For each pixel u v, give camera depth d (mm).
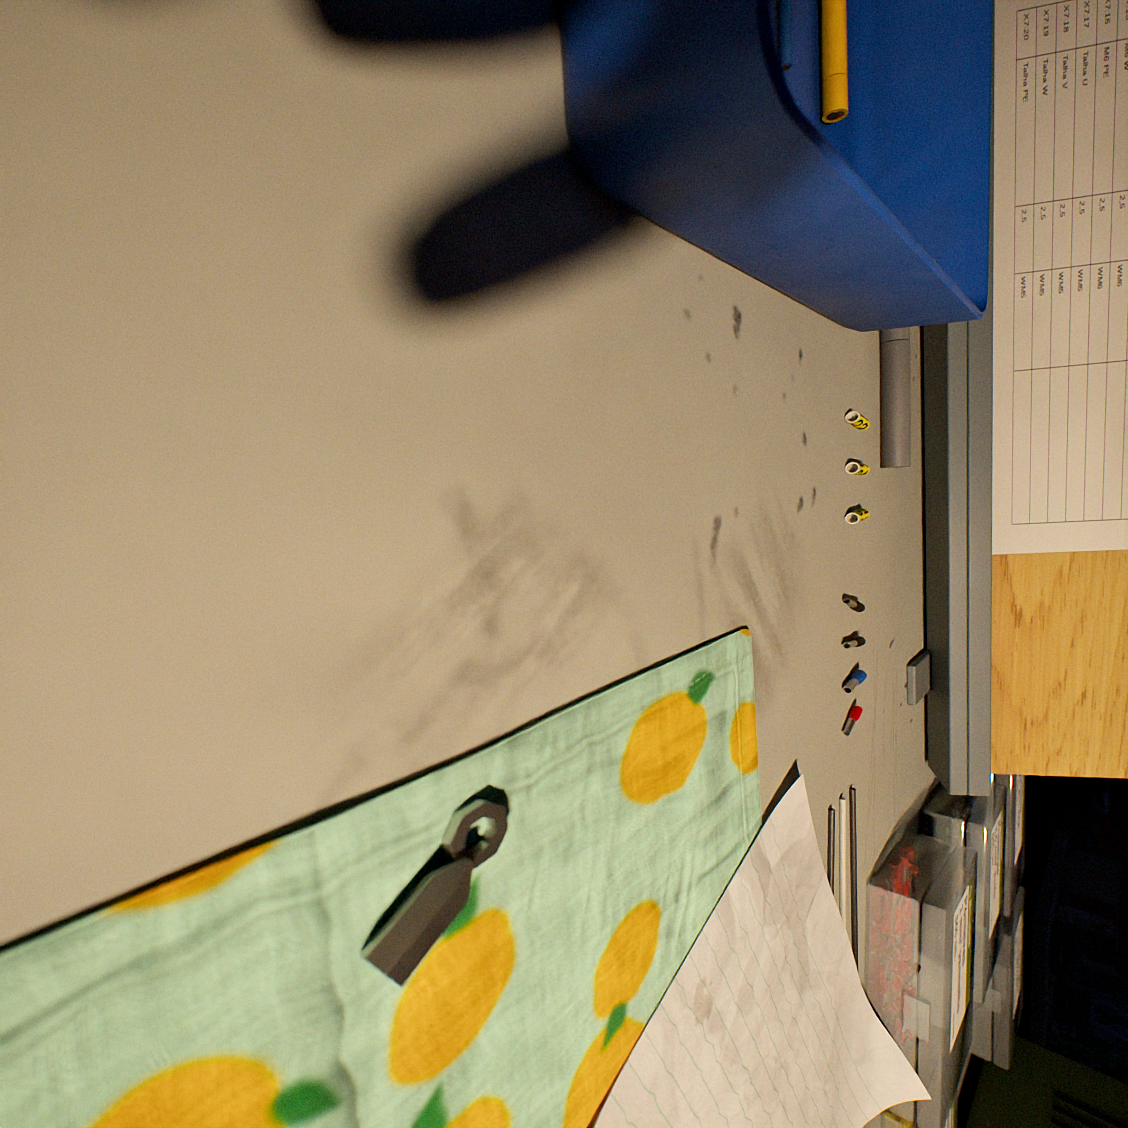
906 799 311
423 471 96
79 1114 65
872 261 151
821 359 213
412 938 86
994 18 252
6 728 61
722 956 168
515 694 111
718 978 166
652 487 141
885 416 257
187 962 72
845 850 238
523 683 113
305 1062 83
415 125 93
